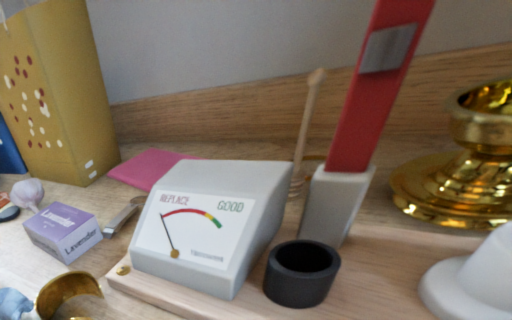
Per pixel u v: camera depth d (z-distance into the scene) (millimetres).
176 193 221
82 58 376
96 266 303
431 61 259
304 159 325
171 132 475
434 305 154
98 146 449
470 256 162
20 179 589
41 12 322
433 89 269
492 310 138
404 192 223
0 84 434
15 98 430
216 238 195
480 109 203
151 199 235
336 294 181
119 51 458
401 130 301
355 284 181
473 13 240
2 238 419
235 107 388
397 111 294
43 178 540
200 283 209
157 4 381
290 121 358
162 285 232
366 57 138
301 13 303
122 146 543
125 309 247
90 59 382
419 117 287
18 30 335
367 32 137
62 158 448
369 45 135
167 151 443
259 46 343
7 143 562
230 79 386
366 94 149
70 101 387
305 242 180
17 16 322
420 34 128
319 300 176
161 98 447
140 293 240
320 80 212
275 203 196
